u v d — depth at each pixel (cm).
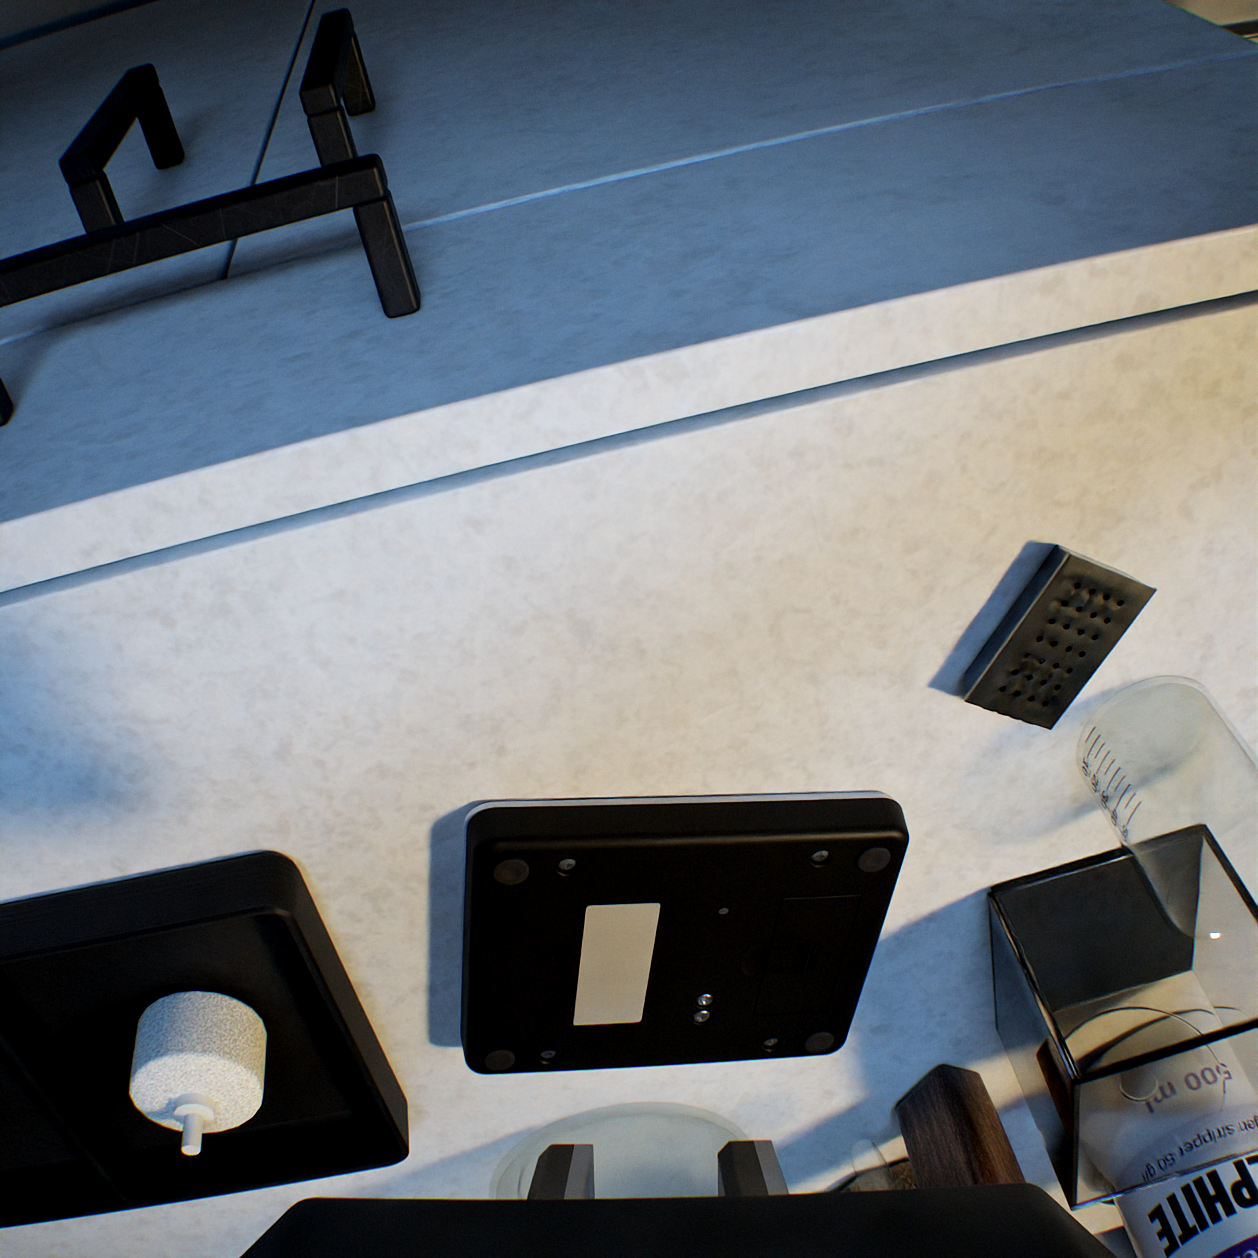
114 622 32.5
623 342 31.7
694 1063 43.3
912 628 36.3
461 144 47.1
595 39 55.8
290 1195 47.7
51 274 33.2
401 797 37.1
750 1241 14.7
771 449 32.4
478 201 41.7
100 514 31.1
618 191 40.0
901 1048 47.5
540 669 35.3
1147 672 38.6
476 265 37.4
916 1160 47.2
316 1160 43.6
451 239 39.5
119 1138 43.7
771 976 41.2
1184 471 34.6
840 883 39.1
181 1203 47.2
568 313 33.6
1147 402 33.1
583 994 40.4
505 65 55.1
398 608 33.5
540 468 31.9
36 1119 42.9
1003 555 35.3
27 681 33.1
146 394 35.0
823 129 41.4
